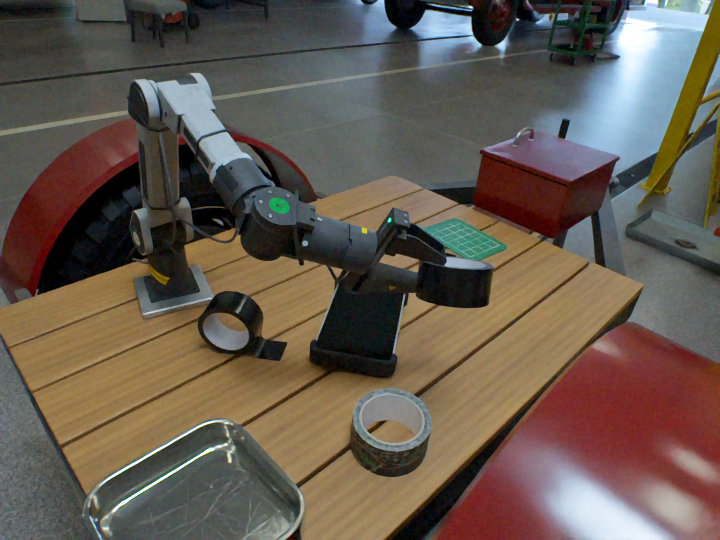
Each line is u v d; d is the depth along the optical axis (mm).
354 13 9925
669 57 7874
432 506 670
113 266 1121
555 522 432
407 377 816
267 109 3922
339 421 732
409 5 8307
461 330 926
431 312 966
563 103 4724
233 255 1092
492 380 822
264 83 4624
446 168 3095
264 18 8487
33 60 4928
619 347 585
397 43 7066
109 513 406
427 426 667
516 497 453
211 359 821
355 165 3040
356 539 586
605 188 1419
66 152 1098
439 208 1356
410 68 5626
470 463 712
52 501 1151
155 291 932
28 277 985
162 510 413
